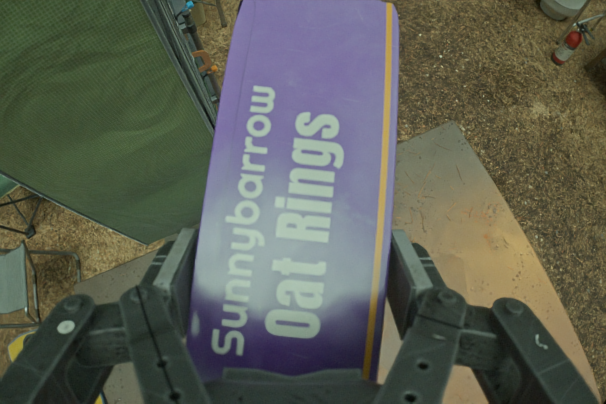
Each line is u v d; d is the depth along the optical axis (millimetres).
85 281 659
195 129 573
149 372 67
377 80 135
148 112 487
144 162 571
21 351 72
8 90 333
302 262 121
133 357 70
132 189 628
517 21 2064
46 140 434
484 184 685
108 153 514
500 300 93
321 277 120
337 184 126
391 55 137
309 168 127
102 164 527
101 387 90
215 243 122
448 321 87
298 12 140
